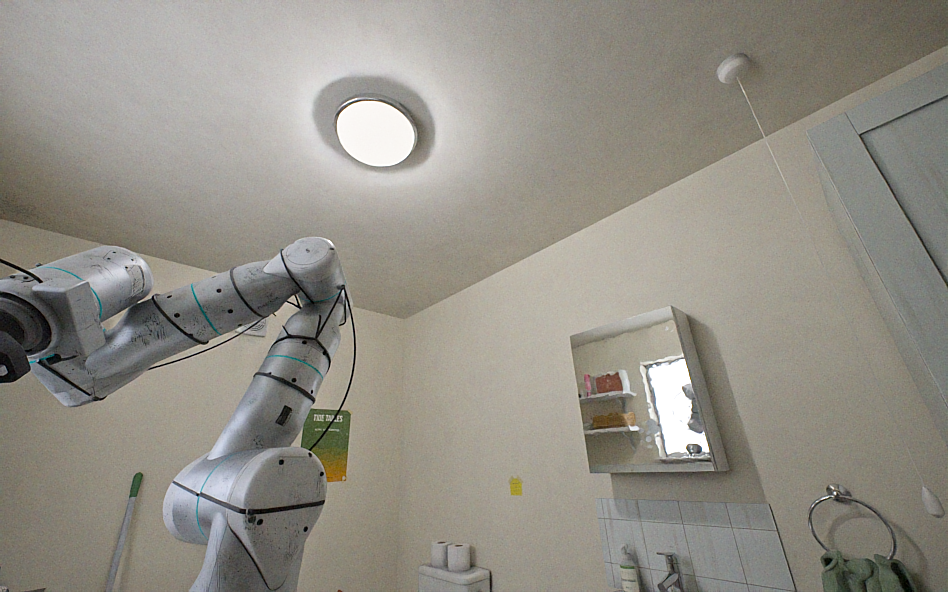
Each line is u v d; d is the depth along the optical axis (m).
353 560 2.204
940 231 0.712
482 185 1.593
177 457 1.813
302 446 2.205
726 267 1.406
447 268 2.256
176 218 1.708
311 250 0.706
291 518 0.469
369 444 2.489
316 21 0.983
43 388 1.589
